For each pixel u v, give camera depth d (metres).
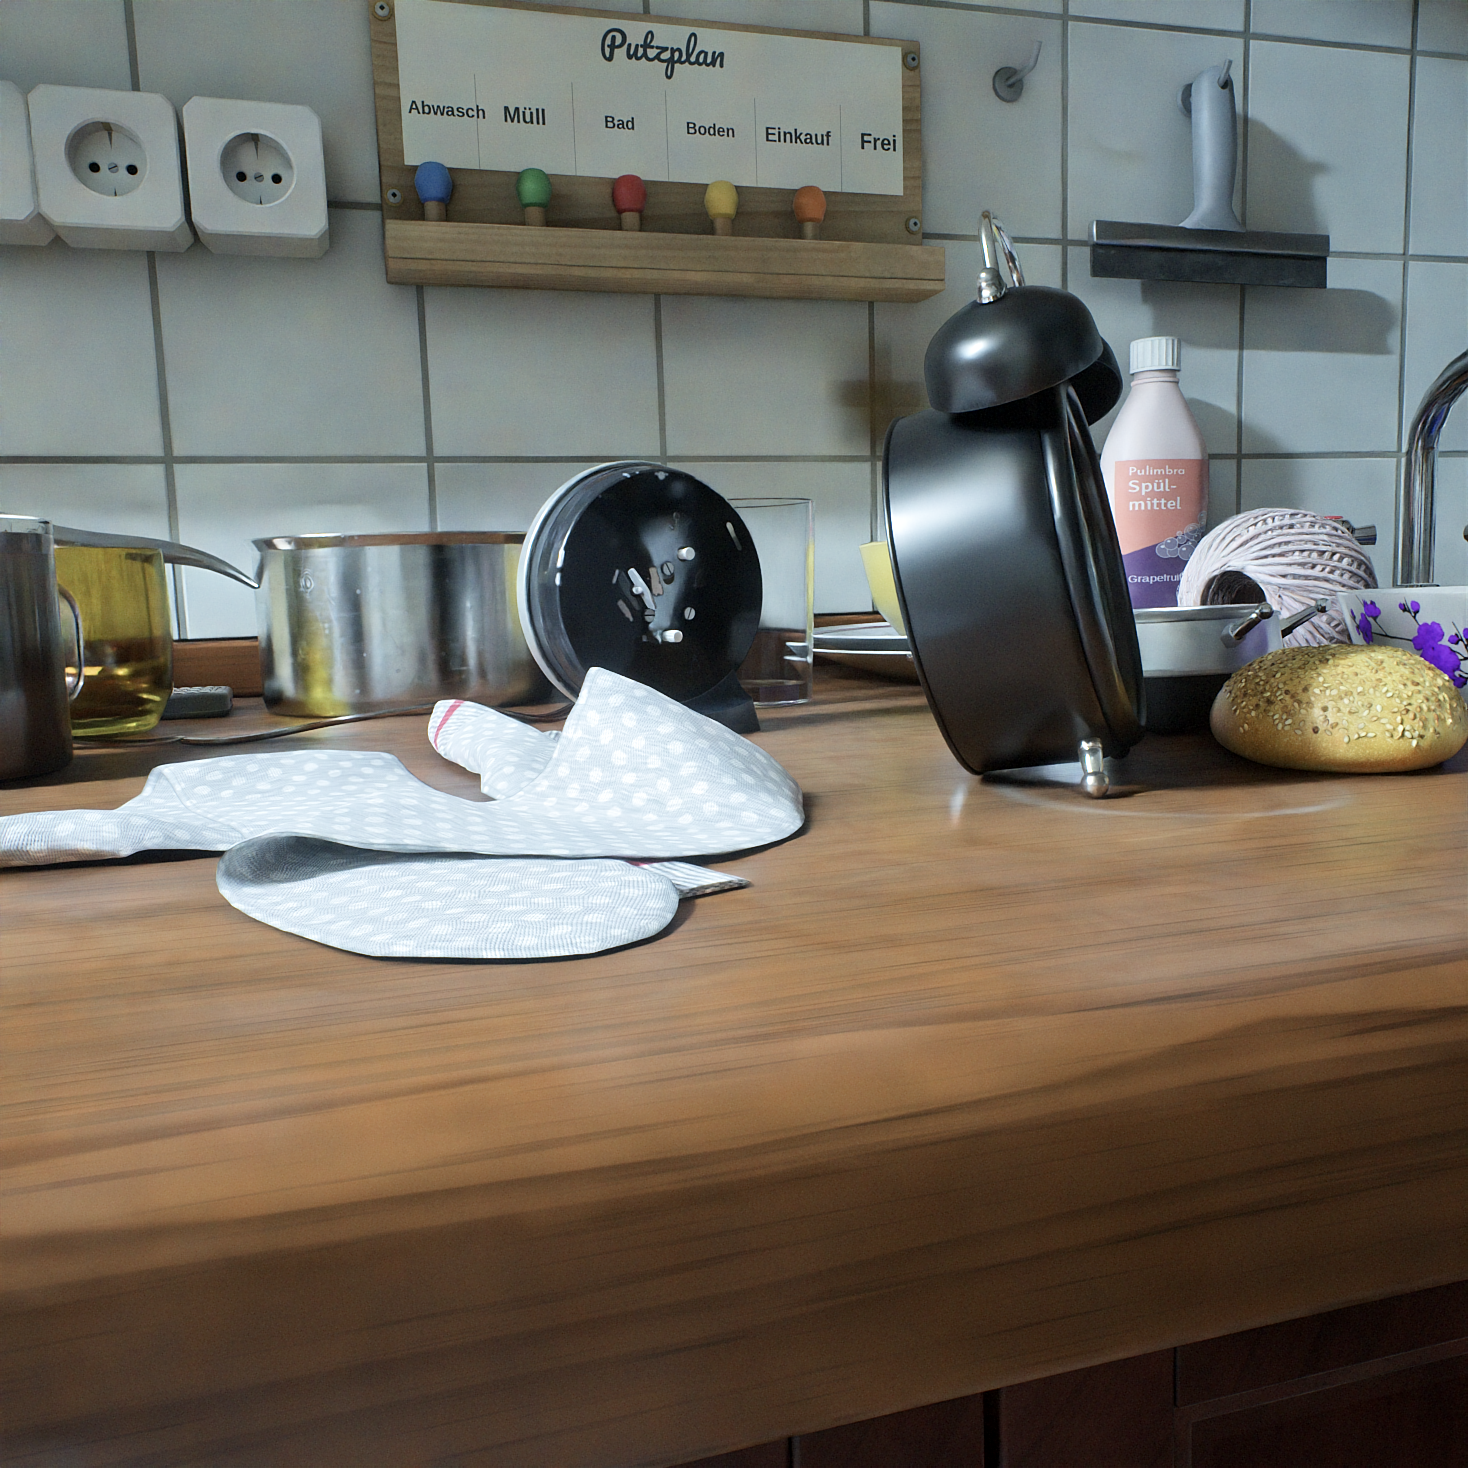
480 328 0.803
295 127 0.717
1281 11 0.947
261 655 0.666
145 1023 0.190
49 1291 0.138
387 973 0.211
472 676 0.645
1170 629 0.466
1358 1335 0.246
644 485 0.497
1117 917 0.230
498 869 0.264
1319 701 0.371
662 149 0.816
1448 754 0.372
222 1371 0.144
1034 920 0.230
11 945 0.236
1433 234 1.007
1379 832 0.295
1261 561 0.546
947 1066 0.173
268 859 0.272
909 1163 0.167
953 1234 0.170
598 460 0.834
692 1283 0.160
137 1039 0.183
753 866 0.280
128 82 0.733
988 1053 0.175
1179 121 0.932
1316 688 0.373
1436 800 0.331
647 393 0.839
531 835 0.286
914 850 0.291
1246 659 0.471
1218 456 0.971
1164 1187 0.179
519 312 0.809
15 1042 0.184
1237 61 0.941
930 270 0.842
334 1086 0.163
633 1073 0.166
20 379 0.732
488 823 0.293
